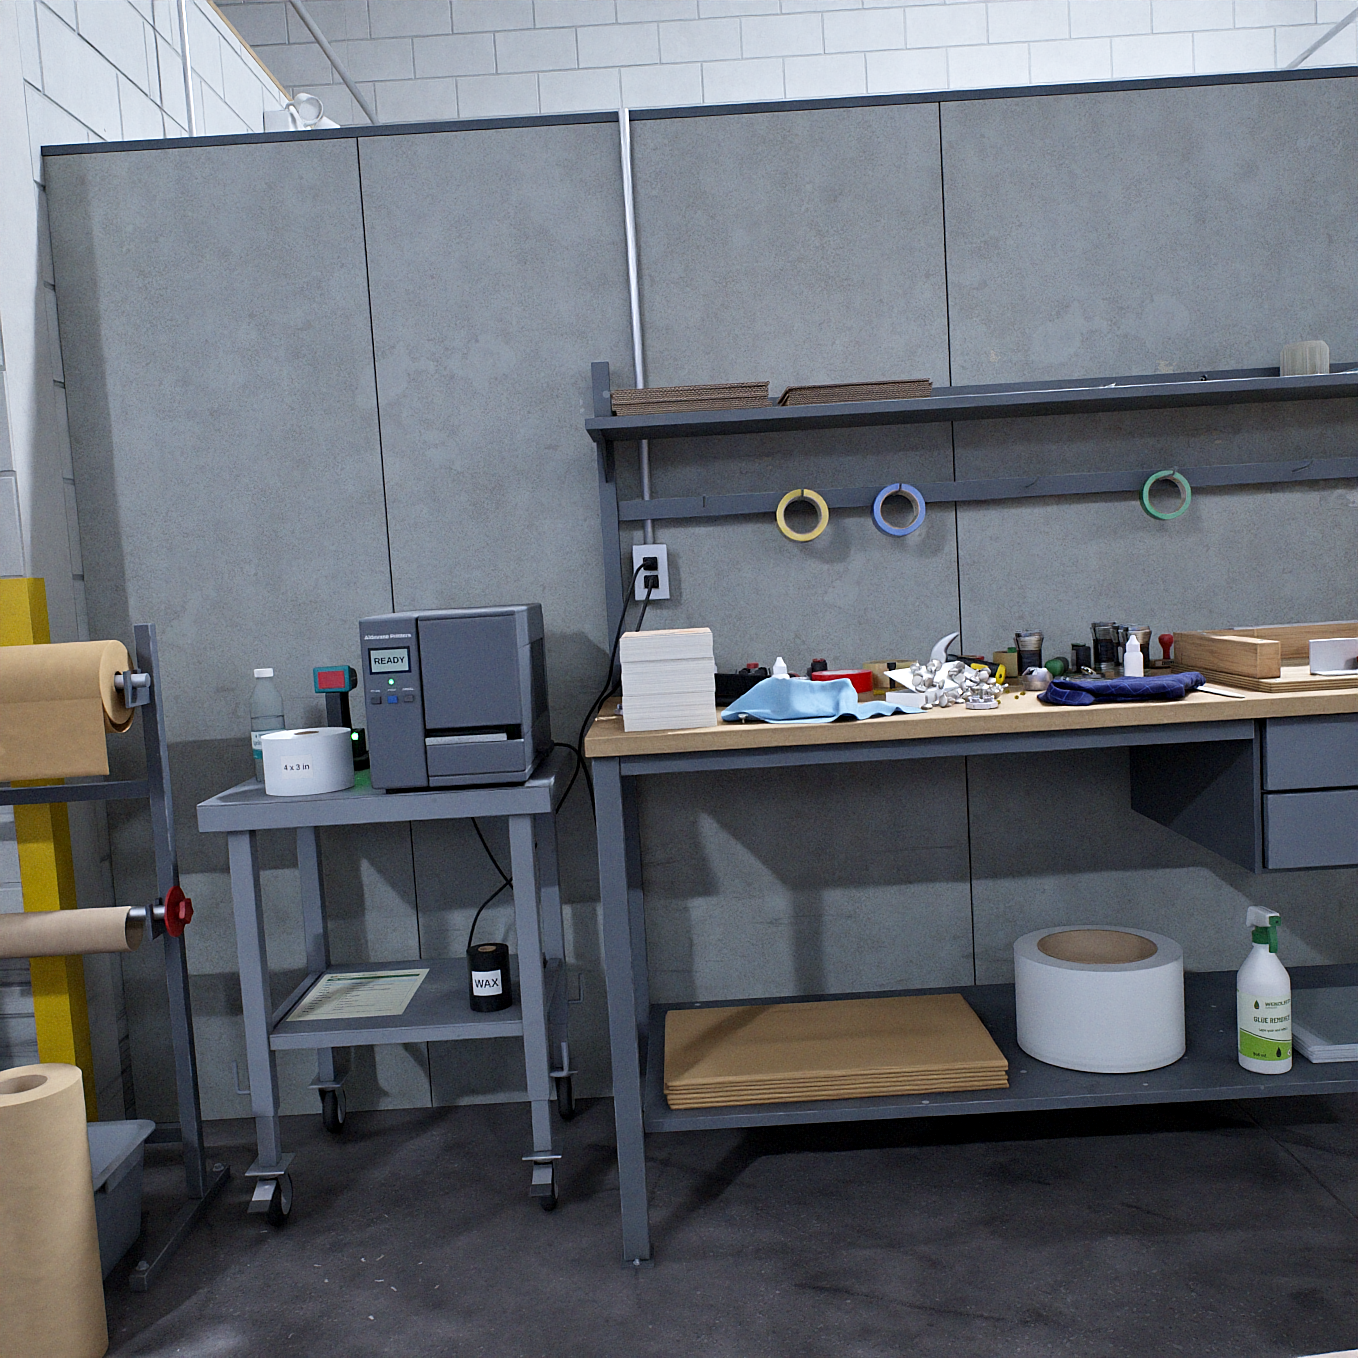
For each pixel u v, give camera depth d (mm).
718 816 2861
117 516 2804
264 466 2795
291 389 2781
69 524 2765
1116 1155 2495
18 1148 1919
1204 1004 2649
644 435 2681
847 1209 2349
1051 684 2159
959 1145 2576
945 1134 2629
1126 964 2345
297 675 2833
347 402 2784
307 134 2734
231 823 2293
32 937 2330
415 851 2867
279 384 2780
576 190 2747
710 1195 2432
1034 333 2773
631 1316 2051
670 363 2778
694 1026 2545
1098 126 2737
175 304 2766
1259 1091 2244
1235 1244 2157
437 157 2741
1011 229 2755
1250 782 2181
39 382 2669
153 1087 2911
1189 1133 2569
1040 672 2396
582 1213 2392
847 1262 2172
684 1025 2556
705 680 2148
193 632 2825
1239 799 2228
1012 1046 2485
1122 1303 2008
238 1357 2004
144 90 3318
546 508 2804
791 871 2872
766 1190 2438
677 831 2864
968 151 2741
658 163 2743
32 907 2618
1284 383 2507
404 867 2870
